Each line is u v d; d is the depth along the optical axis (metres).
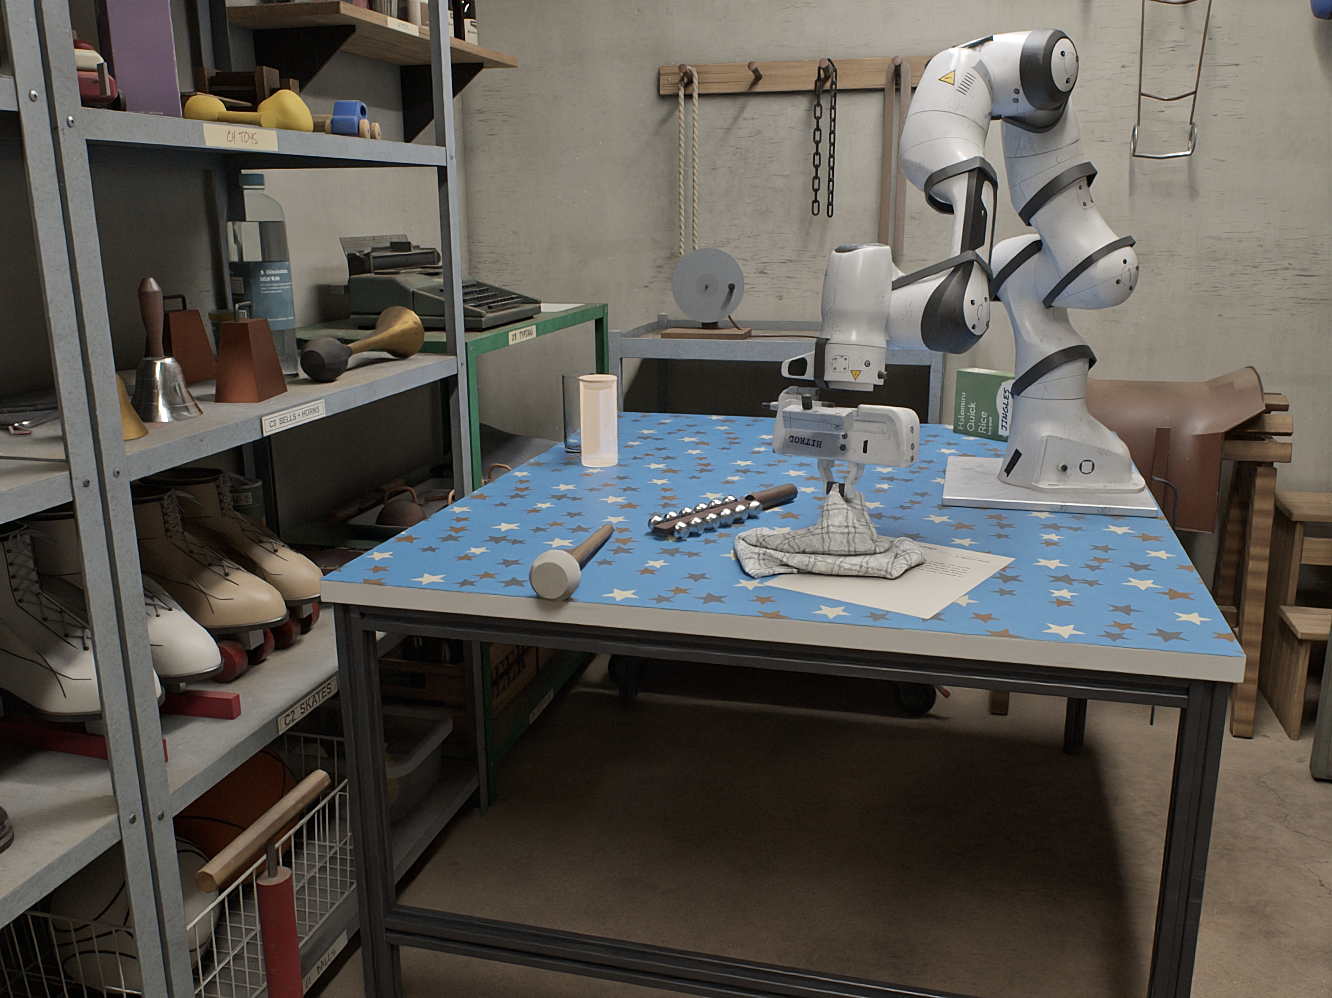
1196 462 2.469
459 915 1.572
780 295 2.993
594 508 1.777
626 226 3.047
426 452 2.987
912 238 2.878
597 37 2.945
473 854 2.124
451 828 2.213
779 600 1.357
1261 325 2.733
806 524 1.679
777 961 1.817
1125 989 1.747
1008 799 2.307
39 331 1.708
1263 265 2.700
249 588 1.639
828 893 1.996
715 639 1.337
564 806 2.292
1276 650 2.694
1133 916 1.926
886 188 2.799
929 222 2.858
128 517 1.234
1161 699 1.221
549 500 1.827
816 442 1.500
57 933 1.504
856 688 2.842
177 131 1.278
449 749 2.315
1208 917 1.922
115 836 1.245
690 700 2.780
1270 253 2.690
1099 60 2.678
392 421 2.797
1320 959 1.813
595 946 1.515
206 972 1.644
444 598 1.405
